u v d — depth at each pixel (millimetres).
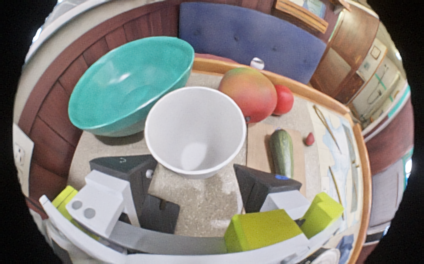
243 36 574
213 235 137
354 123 1437
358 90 1144
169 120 131
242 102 169
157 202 145
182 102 126
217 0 455
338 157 213
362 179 178
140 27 298
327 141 234
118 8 155
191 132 177
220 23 520
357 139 249
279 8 383
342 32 663
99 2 71
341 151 223
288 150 168
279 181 63
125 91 239
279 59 630
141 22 287
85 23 90
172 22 498
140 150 189
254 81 165
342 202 152
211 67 291
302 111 271
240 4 459
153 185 165
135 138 198
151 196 148
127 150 186
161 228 127
